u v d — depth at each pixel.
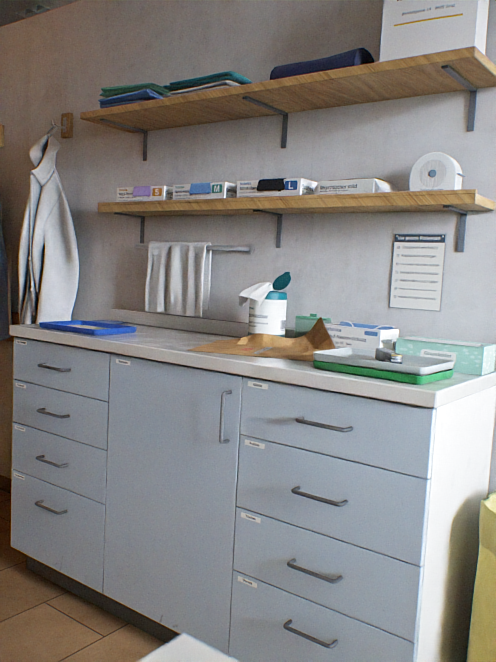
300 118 2.022
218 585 1.693
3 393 3.095
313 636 1.519
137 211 2.258
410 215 1.817
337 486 1.462
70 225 2.572
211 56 2.227
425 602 1.389
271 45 2.075
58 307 2.606
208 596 1.716
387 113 1.845
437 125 1.759
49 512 2.129
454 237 1.745
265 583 1.600
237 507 1.643
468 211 1.719
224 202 2.017
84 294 2.696
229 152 2.198
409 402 1.335
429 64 1.519
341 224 1.951
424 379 1.373
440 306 1.777
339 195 1.771
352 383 1.413
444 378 1.462
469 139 1.709
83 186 2.669
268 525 1.585
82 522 2.026
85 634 1.944
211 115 2.130
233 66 2.171
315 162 1.996
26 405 2.181
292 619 1.554
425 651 1.420
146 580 1.860
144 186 2.255
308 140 2.008
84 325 2.271
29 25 2.842
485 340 1.707
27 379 2.171
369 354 1.638
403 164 1.823
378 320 1.891
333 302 1.980
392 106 1.835
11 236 2.996
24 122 2.896
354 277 1.932
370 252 1.897
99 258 2.629
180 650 0.393
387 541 1.393
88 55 2.614
